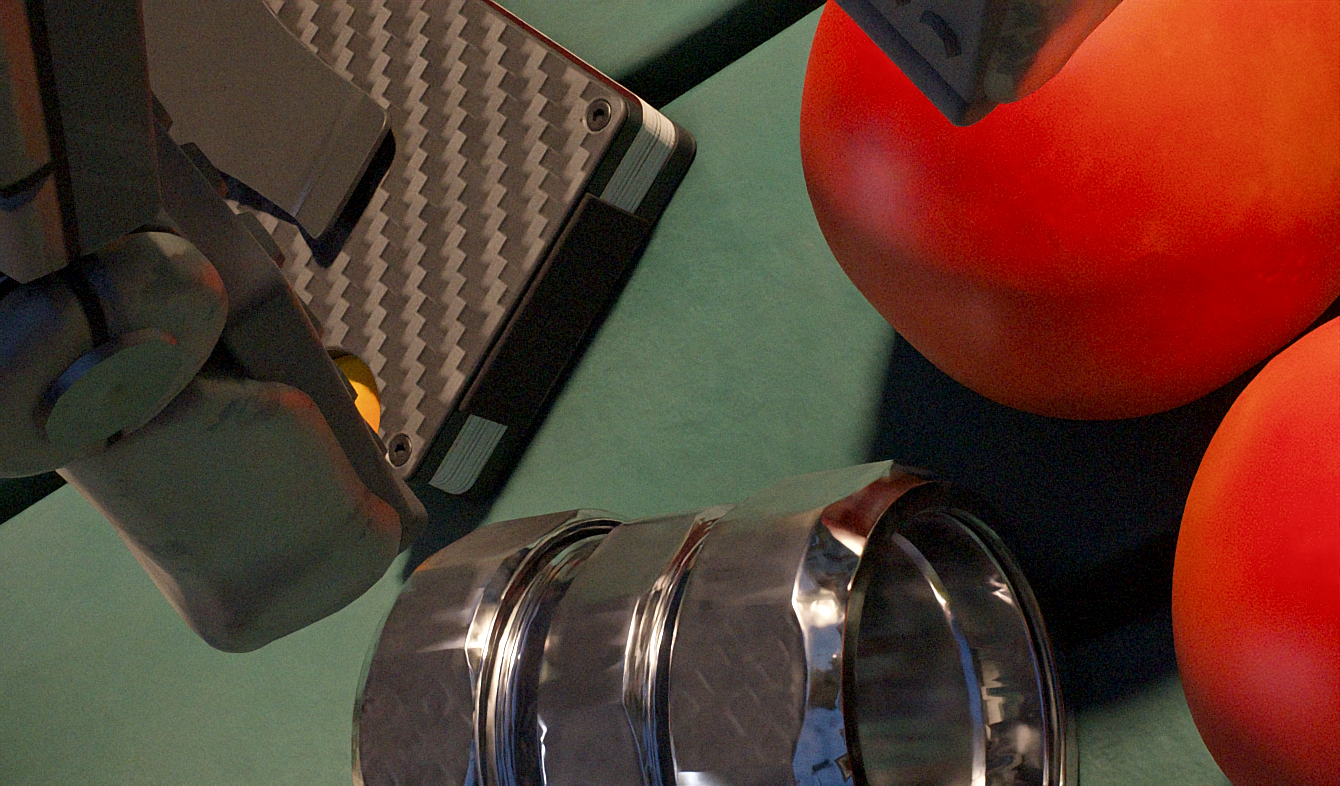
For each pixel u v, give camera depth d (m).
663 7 0.313
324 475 0.117
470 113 0.308
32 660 0.357
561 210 0.295
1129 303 0.223
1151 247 0.220
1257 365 0.255
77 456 0.099
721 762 0.224
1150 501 0.258
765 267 0.295
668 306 0.302
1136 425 0.261
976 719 0.259
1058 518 0.264
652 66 0.315
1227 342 0.229
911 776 0.262
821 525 0.229
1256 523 0.199
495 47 0.308
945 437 0.275
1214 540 0.204
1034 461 0.267
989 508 0.248
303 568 0.124
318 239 0.315
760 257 0.295
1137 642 0.256
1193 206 0.218
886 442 0.279
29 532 0.364
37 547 0.362
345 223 0.317
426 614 0.252
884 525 0.231
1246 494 0.201
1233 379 0.256
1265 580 0.197
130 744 0.341
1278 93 0.219
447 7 0.314
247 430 0.108
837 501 0.232
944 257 0.226
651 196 0.303
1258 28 0.219
